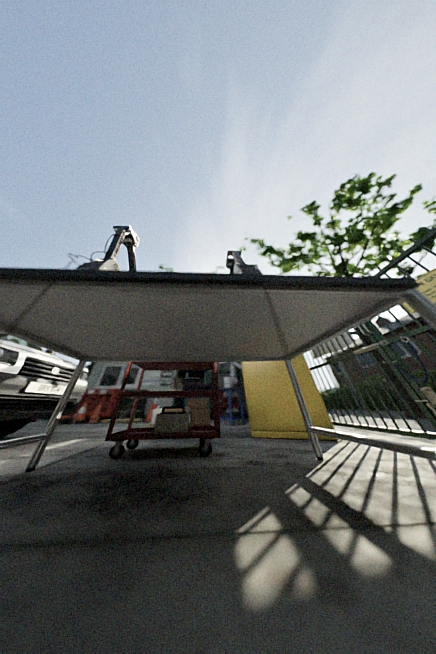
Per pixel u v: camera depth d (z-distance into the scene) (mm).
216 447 1475
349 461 1055
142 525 518
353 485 745
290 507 594
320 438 1671
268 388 2113
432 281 1303
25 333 943
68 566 388
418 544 430
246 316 824
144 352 1335
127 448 1499
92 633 272
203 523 522
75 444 1708
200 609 301
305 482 782
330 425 1703
